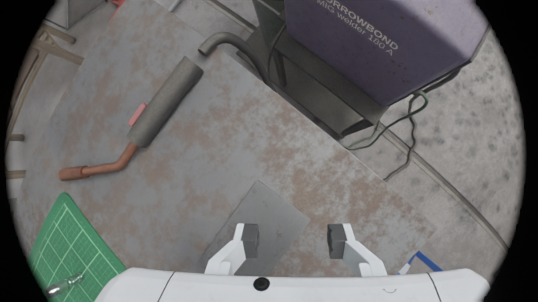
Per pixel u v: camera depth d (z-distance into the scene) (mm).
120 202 345
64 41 1368
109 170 324
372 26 354
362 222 294
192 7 1222
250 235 147
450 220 1038
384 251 289
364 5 325
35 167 376
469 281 91
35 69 989
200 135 324
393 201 288
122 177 344
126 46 342
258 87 312
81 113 356
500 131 992
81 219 355
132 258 344
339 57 534
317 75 627
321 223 301
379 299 93
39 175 374
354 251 130
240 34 1183
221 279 111
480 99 1008
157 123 309
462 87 1023
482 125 1009
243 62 1182
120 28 344
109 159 348
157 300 101
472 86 1014
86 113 354
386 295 94
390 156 1082
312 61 628
